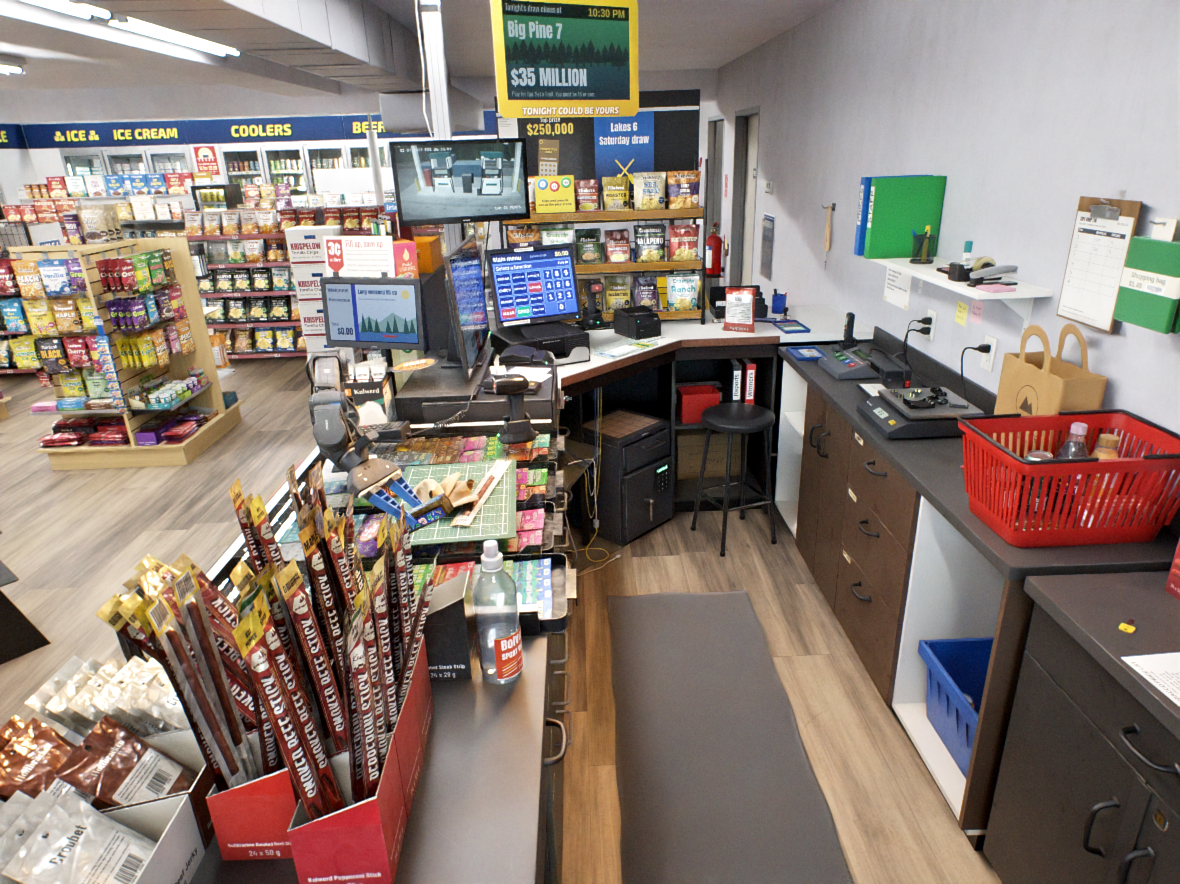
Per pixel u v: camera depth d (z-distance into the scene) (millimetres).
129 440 4715
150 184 8714
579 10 2766
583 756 2375
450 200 2951
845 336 3335
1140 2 1838
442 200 2941
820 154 4209
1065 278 2098
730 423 3314
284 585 910
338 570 1073
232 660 1073
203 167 11172
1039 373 2034
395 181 2859
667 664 2772
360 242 2554
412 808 1040
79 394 4753
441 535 1669
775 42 5037
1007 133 2406
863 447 2530
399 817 980
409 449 2255
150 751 1061
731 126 6505
